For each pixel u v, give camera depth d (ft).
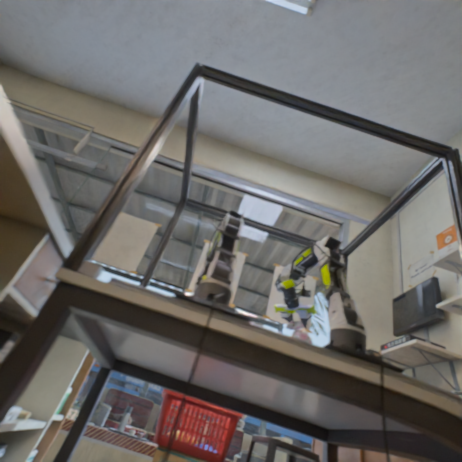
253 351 2.333
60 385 5.132
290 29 7.356
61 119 9.631
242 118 9.597
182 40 8.215
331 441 4.468
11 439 4.751
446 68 7.233
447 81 7.417
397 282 8.514
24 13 8.926
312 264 4.187
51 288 3.364
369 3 6.658
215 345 2.307
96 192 14.283
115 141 9.628
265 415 4.591
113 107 10.345
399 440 3.311
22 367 2.024
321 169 10.344
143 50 8.713
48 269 3.163
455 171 3.921
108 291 2.345
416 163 9.259
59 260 3.326
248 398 4.366
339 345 2.484
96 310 2.289
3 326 3.741
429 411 2.343
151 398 24.422
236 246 3.338
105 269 19.139
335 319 2.890
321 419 4.163
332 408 3.441
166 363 3.909
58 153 9.080
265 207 12.153
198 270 7.970
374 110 8.345
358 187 10.495
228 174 5.716
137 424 14.401
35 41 9.440
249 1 7.135
